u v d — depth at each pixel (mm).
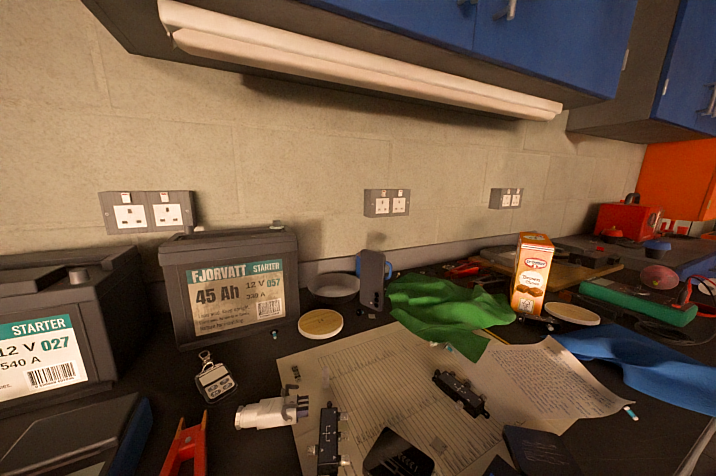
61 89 437
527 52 504
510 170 1017
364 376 392
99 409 268
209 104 533
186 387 369
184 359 425
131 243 527
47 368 332
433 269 855
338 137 673
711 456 1074
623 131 1117
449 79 530
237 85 548
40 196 453
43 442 235
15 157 430
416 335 495
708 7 866
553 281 732
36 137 436
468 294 674
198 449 265
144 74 478
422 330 505
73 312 331
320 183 678
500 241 1065
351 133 688
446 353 446
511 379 389
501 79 560
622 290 623
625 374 389
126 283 420
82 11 429
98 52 447
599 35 597
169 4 317
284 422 309
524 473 255
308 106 622
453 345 448
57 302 318
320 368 407
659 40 852
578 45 570
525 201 1112
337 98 648
